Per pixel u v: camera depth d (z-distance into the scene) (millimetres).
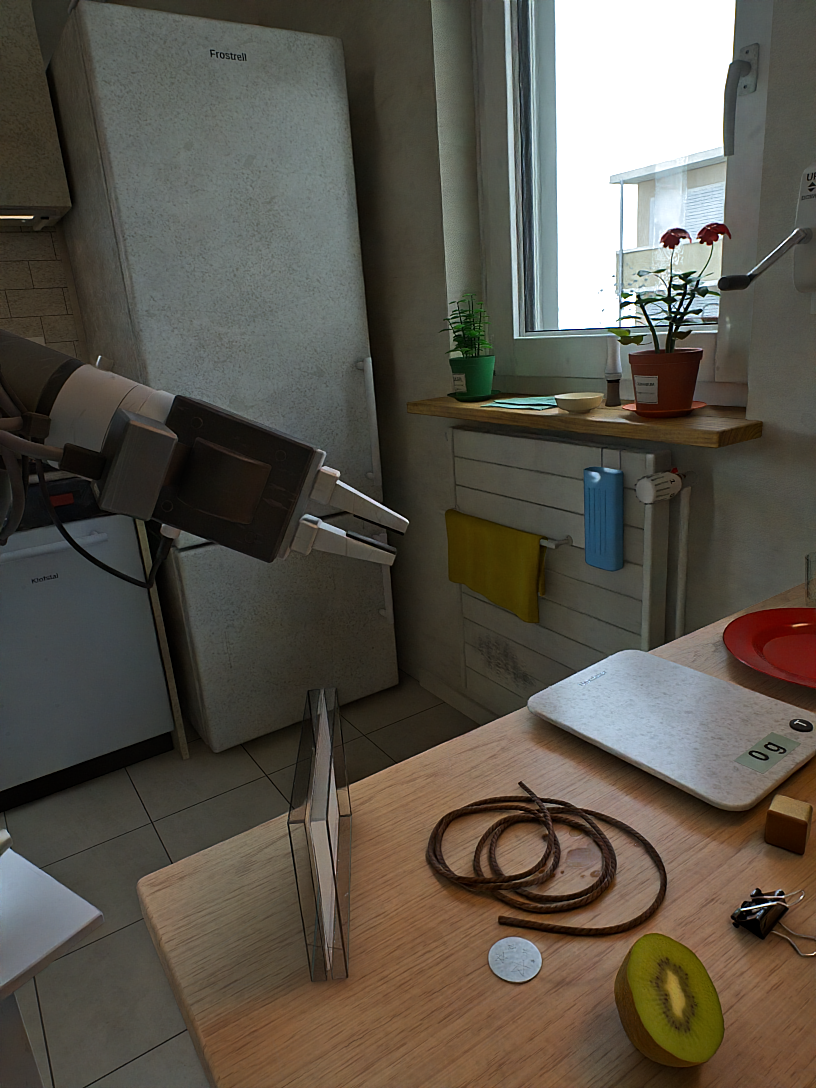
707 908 460
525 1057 378
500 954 438
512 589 1609
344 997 419
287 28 2112
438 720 2109
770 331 1122
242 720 1973
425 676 2273
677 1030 355
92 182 1654
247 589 1897
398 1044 389
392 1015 406
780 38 1016
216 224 1658
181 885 515
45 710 1767
